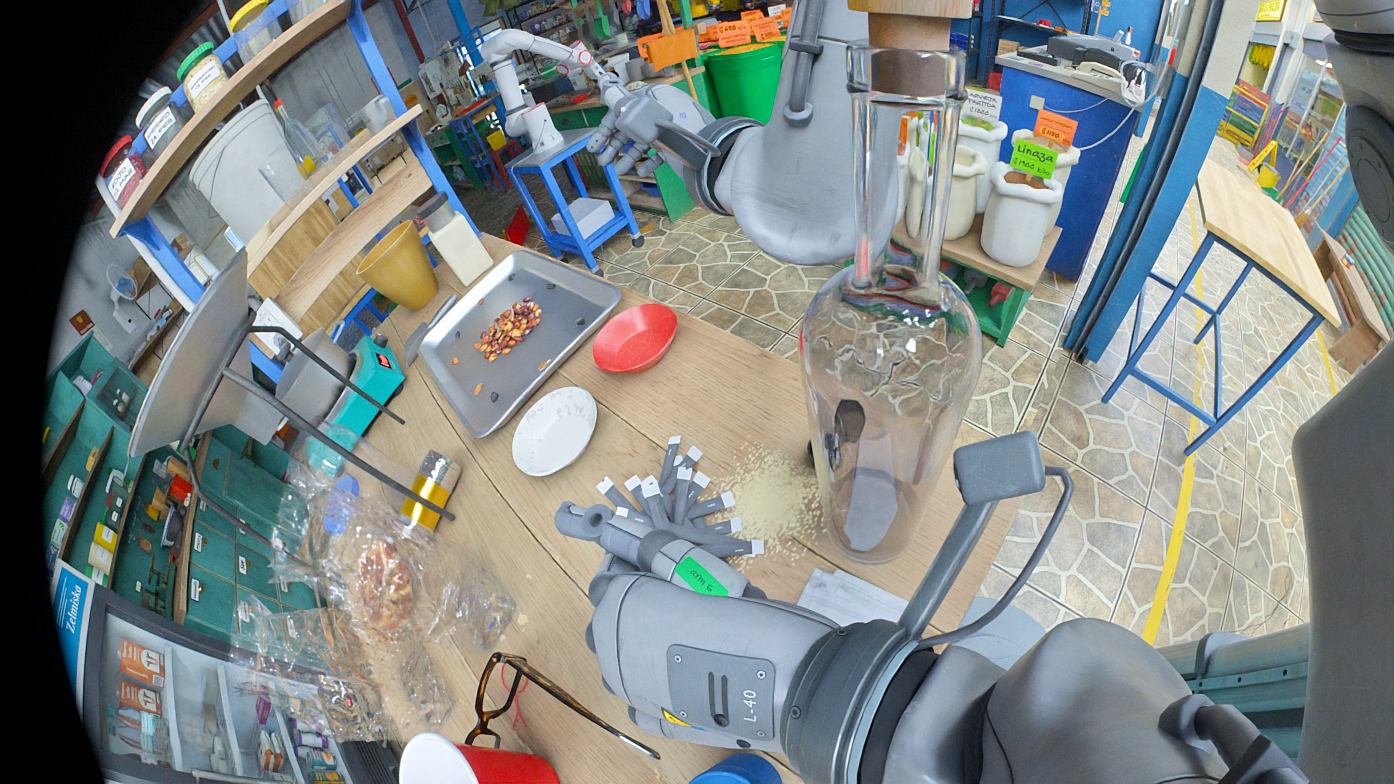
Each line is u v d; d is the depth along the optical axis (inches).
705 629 5.48
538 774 9.01
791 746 4.49
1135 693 2.75
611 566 6.71
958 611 11.86
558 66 48.11
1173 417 51.52
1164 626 38.96
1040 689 3.21
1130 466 48.70
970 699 4.44
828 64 4.79
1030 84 42.01
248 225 12.48
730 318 65.21
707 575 6.11
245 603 24.05
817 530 13.36
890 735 4.06
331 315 27.29
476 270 22.91
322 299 25.32
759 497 13.98
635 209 87.60
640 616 5.65
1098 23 82.13
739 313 65.57
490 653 11.91
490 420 16.70
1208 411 51.52
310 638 35.36
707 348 17.24
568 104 62.61
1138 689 2.83
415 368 19.81
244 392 5.99
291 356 12.38
